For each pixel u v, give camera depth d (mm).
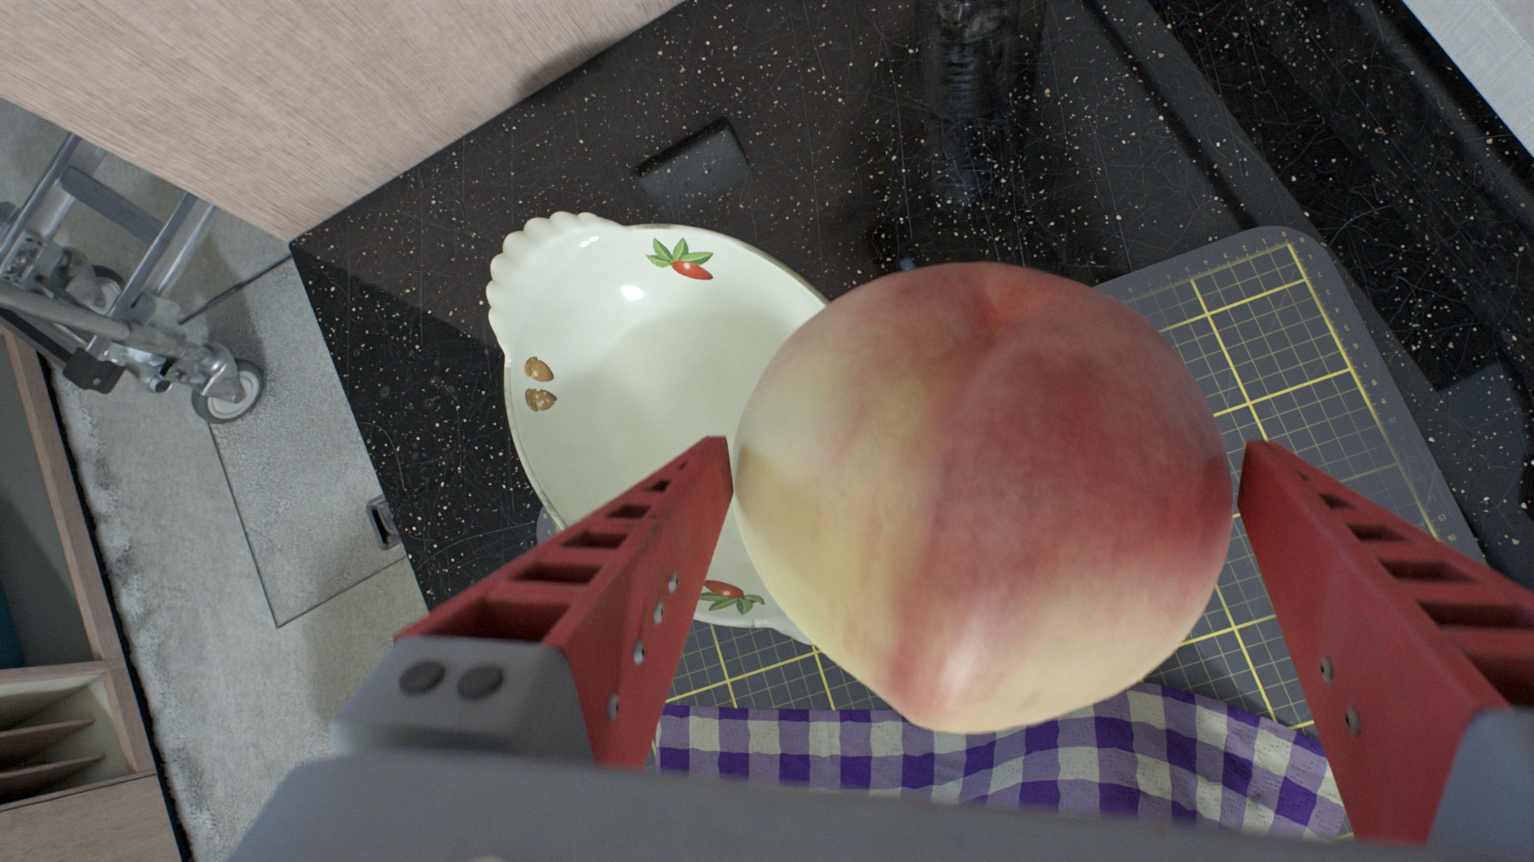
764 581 159
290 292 1676
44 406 1671
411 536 542
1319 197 465
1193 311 466
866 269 510
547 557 113
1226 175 477
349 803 69
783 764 469
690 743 482
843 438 135
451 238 571
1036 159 500
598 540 121
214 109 479
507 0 503
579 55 567
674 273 505
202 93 467
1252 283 462
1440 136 401
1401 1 405
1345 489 116
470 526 535
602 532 120
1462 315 442
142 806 1454
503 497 533
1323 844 58
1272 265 461
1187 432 129
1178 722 414
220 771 1540
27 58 408
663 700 122
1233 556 442
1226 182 476
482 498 536
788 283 466
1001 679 128
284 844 67
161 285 1432
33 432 1636
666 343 517
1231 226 472
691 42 558
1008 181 501
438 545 537
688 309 517
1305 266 458
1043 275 151
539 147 569
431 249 573
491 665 90
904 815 63
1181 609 130
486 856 63
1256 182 473
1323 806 416
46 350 1422
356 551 1557
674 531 126
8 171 1876
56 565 1603
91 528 1666
